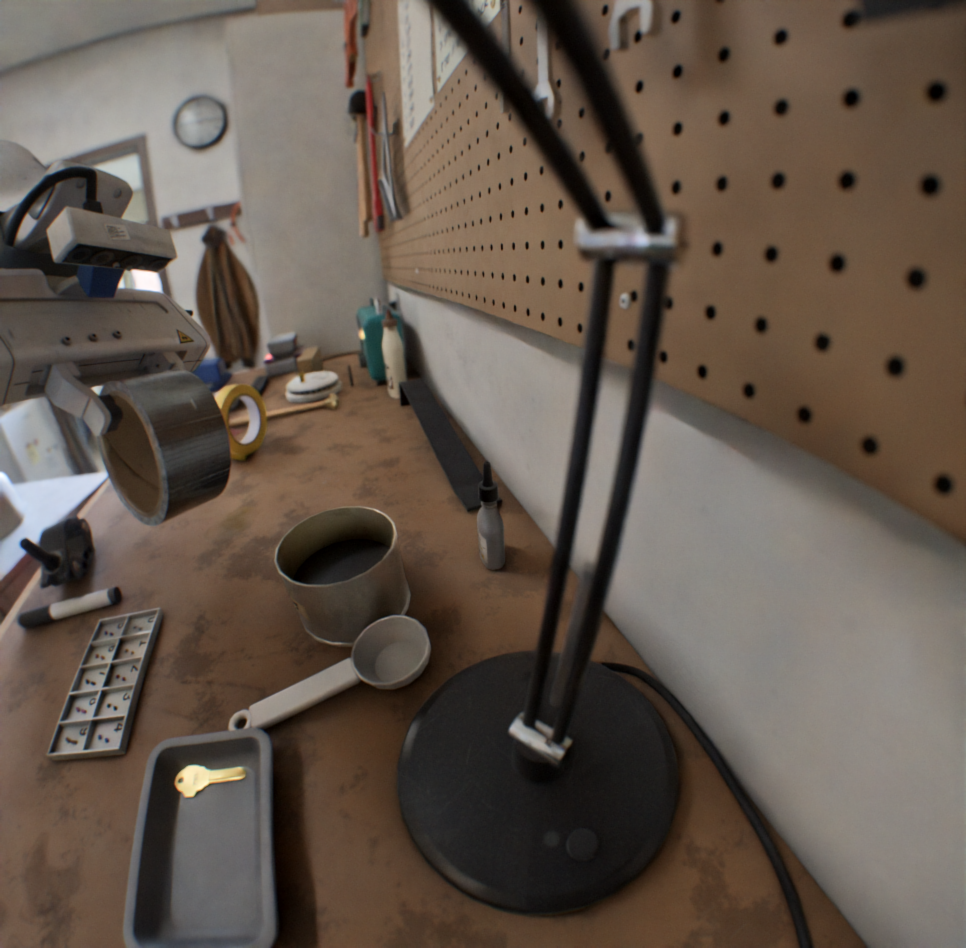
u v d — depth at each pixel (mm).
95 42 1022
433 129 422
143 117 1360
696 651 229
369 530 367
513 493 500
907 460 89
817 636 147
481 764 208
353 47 677
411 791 195
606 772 199
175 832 163
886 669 115
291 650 300
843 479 129
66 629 290
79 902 109
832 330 104
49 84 1015
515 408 436
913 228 71
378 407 774
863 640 125
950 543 91
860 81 65
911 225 71
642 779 194
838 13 59
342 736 239
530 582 367
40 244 166
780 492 158
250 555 403
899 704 108
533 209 259
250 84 802
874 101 65
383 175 688
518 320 327
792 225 105
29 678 233
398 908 150
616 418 268
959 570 89
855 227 86
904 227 73
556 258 249
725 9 88
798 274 109
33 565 450
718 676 212
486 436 556
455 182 392
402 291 985
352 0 608
